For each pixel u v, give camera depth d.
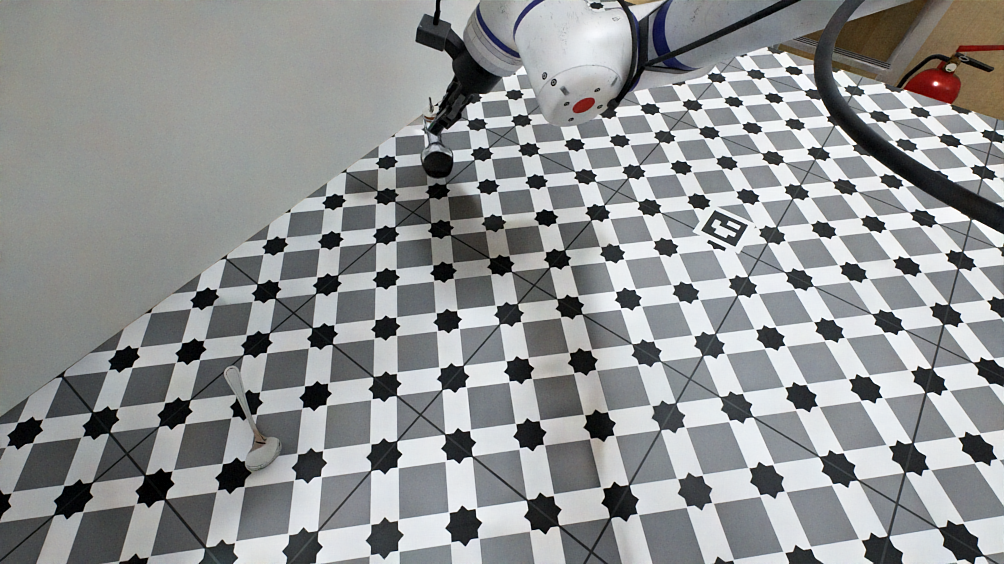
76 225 0.608
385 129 0.966
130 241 0.671
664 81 0.615
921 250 0.805
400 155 0.955
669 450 0.616
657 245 0.815
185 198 0.704
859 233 0.828
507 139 0.982
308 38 0.735
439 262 0.797
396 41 0.877
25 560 0.549
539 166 0.933
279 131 0.775
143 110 0.604
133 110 0.596
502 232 0.835
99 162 0.594
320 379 0.677
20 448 0.623
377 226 0.845
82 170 0.584
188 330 0.724
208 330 0.724
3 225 0.548
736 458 0.610
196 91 0.644
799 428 0.632
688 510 0.575
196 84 0.639
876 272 0.779
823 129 0.994
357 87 0.857
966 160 0.936
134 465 0.610
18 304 0.599
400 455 0.615
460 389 0.667
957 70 1.597
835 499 0.581
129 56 0.565
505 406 0.652
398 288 0.767
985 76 1.564
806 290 0.760
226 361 0.694
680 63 0.549
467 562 0.545
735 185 0.899
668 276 0.777
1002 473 0.597
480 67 0.708
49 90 0.522
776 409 0.647
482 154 0.955
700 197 0.881
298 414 0.647
